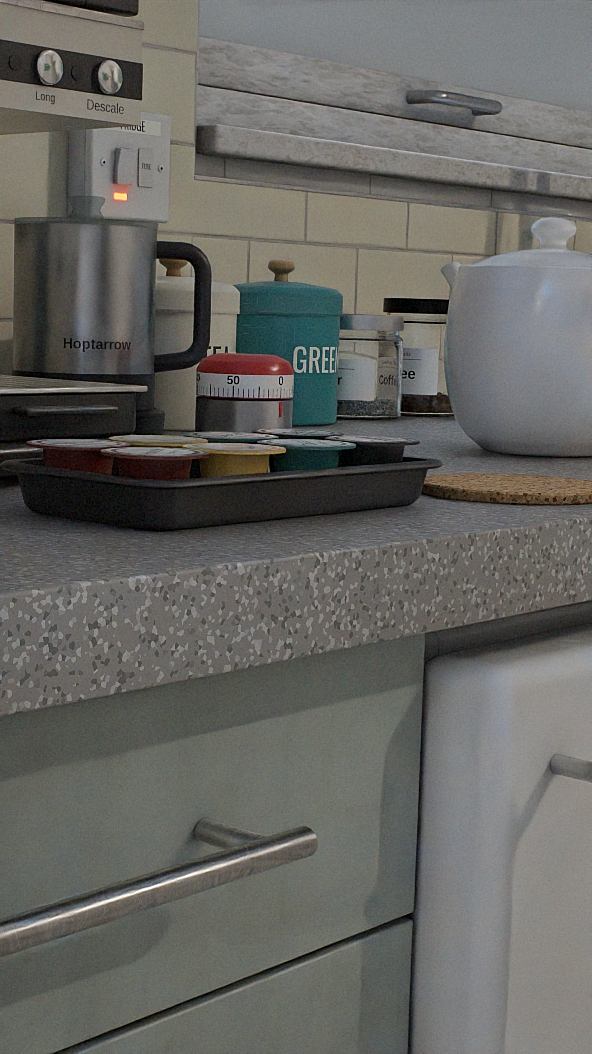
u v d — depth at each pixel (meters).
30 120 0.899
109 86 0.884
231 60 1.656
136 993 0.667
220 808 0.692
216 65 1.642
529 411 1.106
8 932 0.559
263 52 1.687
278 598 0.644
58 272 1.101
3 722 0.603
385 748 0.770
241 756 0.698
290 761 0.722
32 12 0.848
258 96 1.666
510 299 1.100
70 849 0.633
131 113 0.903
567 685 0.803
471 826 0.781
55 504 0.737
